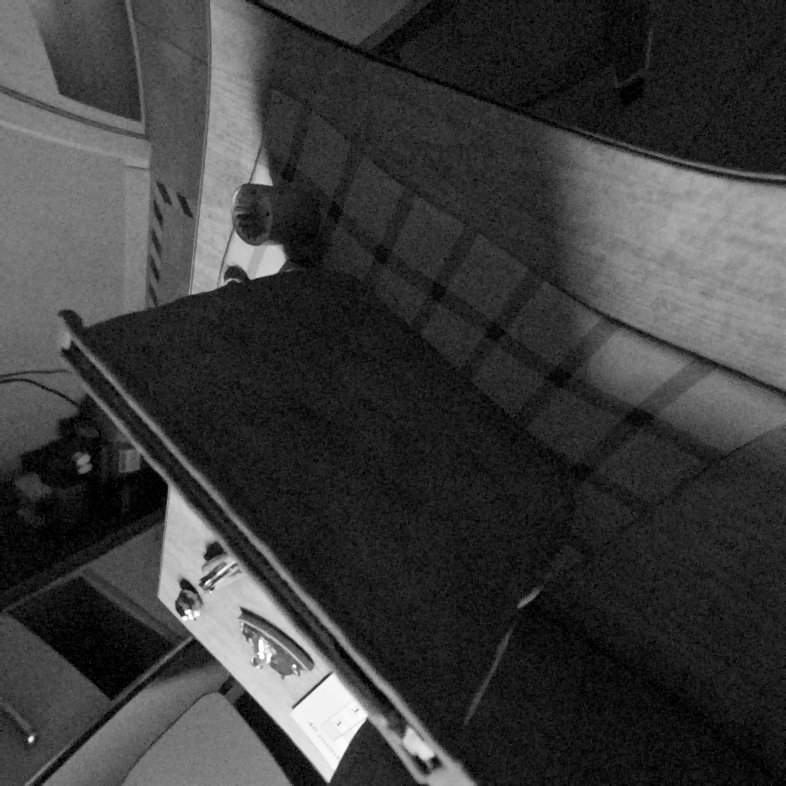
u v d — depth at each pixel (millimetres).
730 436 215
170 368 171
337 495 164
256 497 157
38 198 1260
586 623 291
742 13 706
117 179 1378
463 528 178
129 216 1453
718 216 194
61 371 1569
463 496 189
